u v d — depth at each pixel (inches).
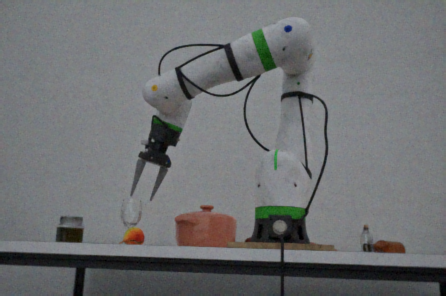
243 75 51.60
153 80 53.46
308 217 79.13
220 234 62.69
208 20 91.42
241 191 81.84
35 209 86.23
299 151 52.99
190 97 53.42
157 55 90.97
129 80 90.41
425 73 82.76
